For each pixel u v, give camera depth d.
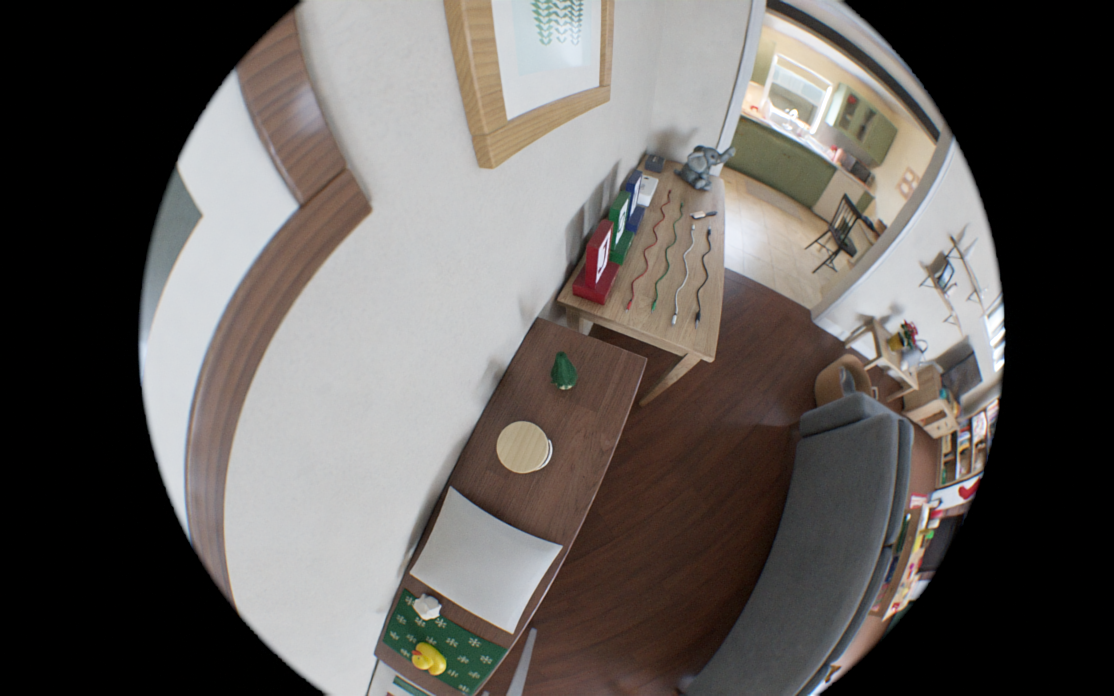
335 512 0.183
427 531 0.406
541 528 0.424
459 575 0.313
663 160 1.081
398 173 0.169
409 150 0.165
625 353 0.600
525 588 0.321
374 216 0.168
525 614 0.324
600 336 1.523
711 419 1.270
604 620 0.774
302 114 0.051
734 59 0.543
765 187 2.600
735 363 1.420
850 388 1.116
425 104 0.148
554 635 0.726
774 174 2.380
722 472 1.127
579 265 0.785
